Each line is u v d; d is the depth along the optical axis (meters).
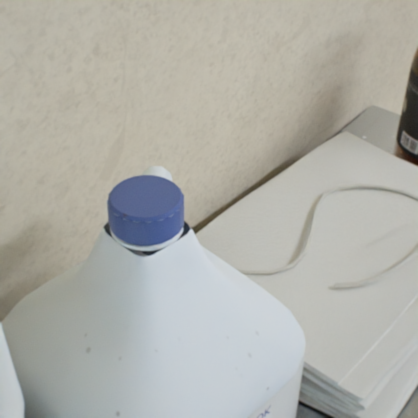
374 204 0.721
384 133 0.926
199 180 0.707
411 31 1.007
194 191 0.708
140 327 0.398
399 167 0.779
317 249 0.674
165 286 0.401
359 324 0.599
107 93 0.549
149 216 0.381
